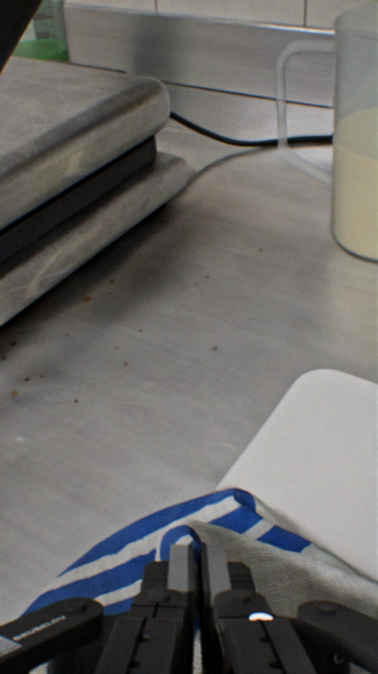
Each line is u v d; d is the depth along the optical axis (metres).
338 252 0.501
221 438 0.362
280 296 0.462
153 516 0.288
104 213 0.490
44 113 0.455
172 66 0.812
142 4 0.813
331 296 0.458
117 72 0.522
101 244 0.491
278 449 0.330
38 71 0.530
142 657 0.111
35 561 0.309
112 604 0.271
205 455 0.353
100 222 0.485
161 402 0.387
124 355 0.422
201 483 0.339
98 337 0.438
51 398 0.395
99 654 0.137
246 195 0.582
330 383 0.365
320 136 0.658
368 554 0.282
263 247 0.513
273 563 0.253
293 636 0.120
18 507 0.334
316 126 0.694
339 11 0.690
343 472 0.317
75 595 0.275
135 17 0.801
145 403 0.387
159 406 0.384
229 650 0.122
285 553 0.257
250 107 0.748
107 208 0.493
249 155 0.647
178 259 0.507
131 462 0.353
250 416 0.374
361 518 0.296
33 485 0.345
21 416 0.385
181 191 0.596
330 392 0.359
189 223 0.550
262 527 0.267
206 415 0.376
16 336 0.444
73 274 0.500
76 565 0.286
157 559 0.267
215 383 0.397
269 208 0.561
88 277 0.495
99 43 0.853
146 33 0.806
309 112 0.725
